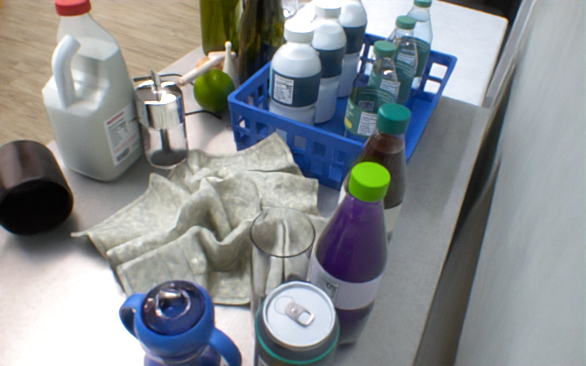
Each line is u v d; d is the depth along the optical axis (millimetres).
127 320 441
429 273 576
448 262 1167
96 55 571
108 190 640
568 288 289
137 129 654
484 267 633
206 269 515
